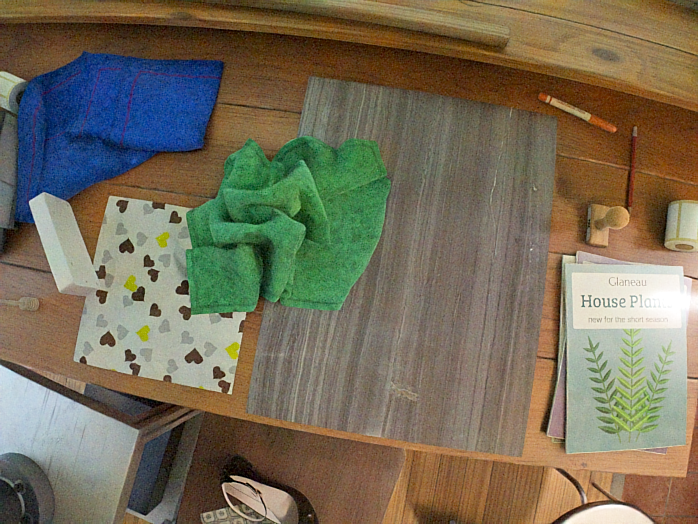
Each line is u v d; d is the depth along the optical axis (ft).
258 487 2.708
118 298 2.063
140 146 2.089
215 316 2.039
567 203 2.073
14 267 2.104
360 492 2.791
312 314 2.023
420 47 1.962
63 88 2.215
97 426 2.346
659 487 4.055
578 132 2.123
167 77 2.177
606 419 1.879
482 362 1.972
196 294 2.040
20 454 2.316
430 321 2.004
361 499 2.784
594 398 1.894
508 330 1.989
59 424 2.352
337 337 2.005
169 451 3.613
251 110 2.181
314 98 2.171
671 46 1.902
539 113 2.132
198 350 2.019
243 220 1.976
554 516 4.094
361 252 1.973
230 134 2.166
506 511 4.119
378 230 2.006
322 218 1.956
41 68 2.266
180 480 3.777
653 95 1.904
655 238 2.037
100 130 2.087
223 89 2.203
